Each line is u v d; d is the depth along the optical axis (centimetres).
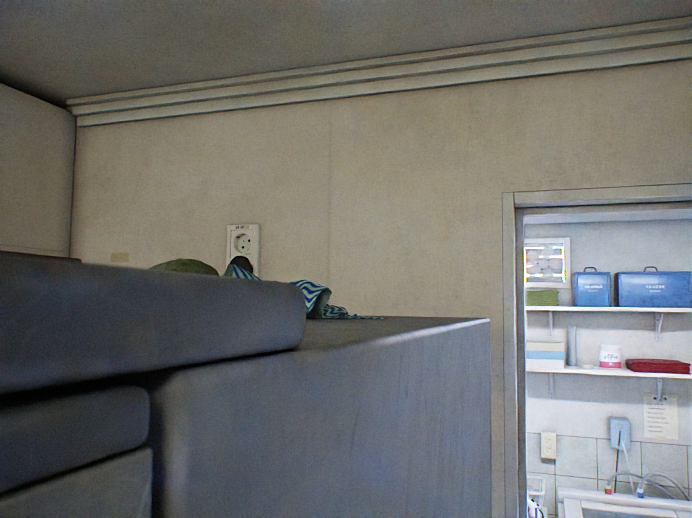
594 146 95.6
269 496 18.5
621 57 94.2
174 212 121.9
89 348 11.3
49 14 90.6
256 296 18.0
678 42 90.7
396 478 34.0
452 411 54.4
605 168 94.7
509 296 98.1
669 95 92.5
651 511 263.4
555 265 309.8
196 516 14.7
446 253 102.2
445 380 50.9
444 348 50.7
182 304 14.3
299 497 20.8
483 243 100.2
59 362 10.7
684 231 286.4
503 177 100.0
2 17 91.8
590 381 294.8
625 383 289.5
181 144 122.7
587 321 297.6
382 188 107.1
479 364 76.7
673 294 267.0
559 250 326.8
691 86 91.6
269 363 18.9
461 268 101.1
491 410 97.5
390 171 106.9
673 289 267.2
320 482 22.7
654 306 269.2
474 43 98.6
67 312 10.8
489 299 99.1
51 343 10.5
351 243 108.2
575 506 268.8
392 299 104.7
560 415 298.1
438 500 46.8
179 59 106.7
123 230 125.8
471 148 102.3
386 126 107.9
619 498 274.2
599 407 292.4
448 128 103.9
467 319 77.8
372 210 107.4
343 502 25.2
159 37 98.0
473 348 70.7
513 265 98.4
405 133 106.5
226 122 119.5
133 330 12.6
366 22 91.8
